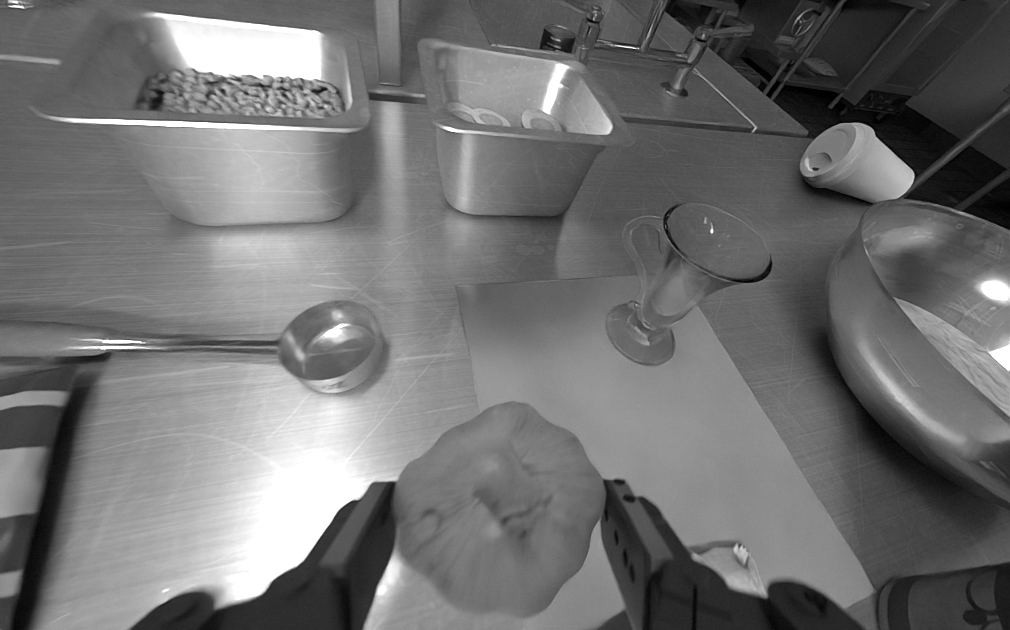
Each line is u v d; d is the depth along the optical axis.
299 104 0.332
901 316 0.255
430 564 0.097
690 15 3.031
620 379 0.300
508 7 0.988
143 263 0.276
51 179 0.303
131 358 0.236
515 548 0.093
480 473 0.095
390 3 0.431
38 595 0.170
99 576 0.177
